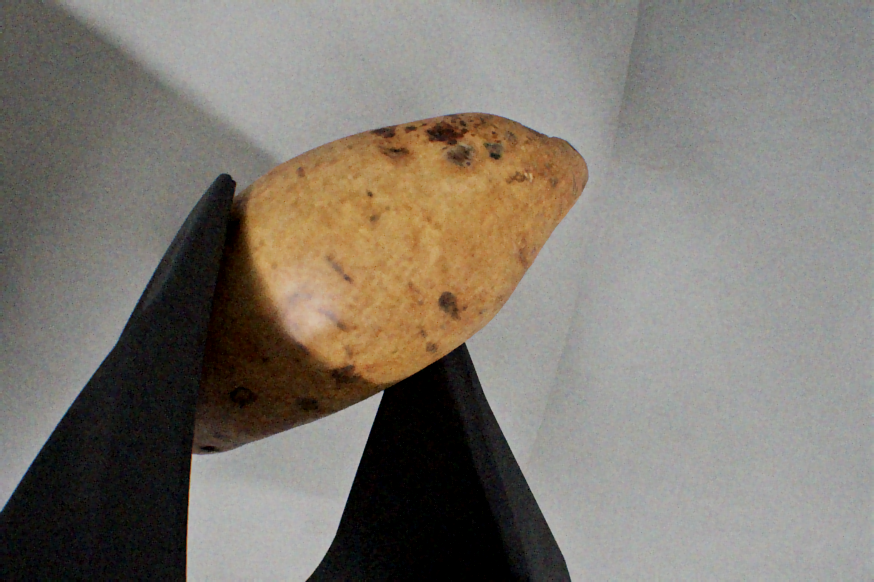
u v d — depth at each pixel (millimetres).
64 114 129
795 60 437
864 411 277
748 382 352
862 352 295
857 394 286
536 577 79
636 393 416
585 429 432
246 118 194
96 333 151
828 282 336
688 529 330
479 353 365
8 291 121
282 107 209
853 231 334
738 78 484
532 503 94
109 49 137
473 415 96
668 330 422
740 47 500
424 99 288
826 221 355
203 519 192
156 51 153
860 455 266
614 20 569
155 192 165
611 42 559
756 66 472
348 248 64
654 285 452
